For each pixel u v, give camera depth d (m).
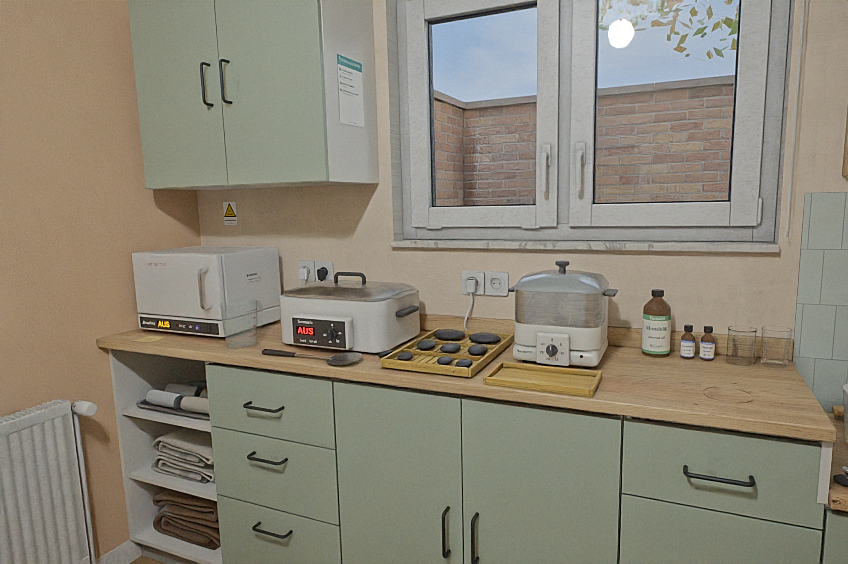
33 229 1.796
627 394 1.311
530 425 1.381
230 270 1.937
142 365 2.158
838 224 1.463
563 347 1.490
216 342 1.905
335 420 1.632
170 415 2.015
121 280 2.086
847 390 1.317
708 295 1.623
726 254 1.589
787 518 1.172
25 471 1.719
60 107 1.858
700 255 1.617
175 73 1.909
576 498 1.359
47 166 1.828
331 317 1.696
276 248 2.152
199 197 2.388
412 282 2.021
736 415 1.171
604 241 1.767
